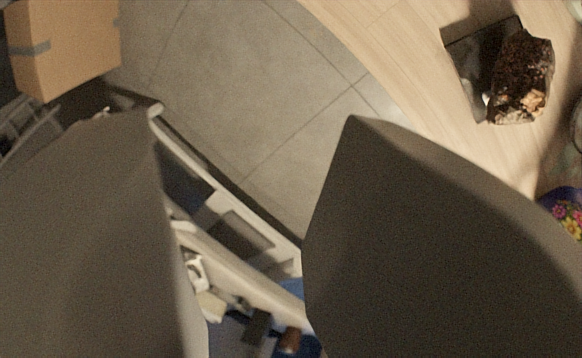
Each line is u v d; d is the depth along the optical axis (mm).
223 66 1145
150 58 1210
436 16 149
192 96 1309
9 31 576
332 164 67
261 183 1580
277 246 1597
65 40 787
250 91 1198
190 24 1031
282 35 978
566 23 96
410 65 182
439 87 184
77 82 999
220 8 951
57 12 646
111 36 1088
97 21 928
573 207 156
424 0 144
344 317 59
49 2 566
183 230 1099
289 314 1284
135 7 1007
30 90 816
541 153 177
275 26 958
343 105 1112
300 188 1510
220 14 971
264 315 1304
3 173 1321
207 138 1475
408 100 202
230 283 1216
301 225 1724
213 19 993
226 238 1694
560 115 146
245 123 1329
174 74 1244
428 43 165
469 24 142
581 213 143
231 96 1245
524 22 118
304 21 915
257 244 1616
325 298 66
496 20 130
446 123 202
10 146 1406
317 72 1048
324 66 1021
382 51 182
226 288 1281
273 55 1049
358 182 51
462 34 150
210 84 1230
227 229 1612
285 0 872
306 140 1289
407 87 195
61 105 1774
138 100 1439
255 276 1256
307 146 1311
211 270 1184
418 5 148
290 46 1002
